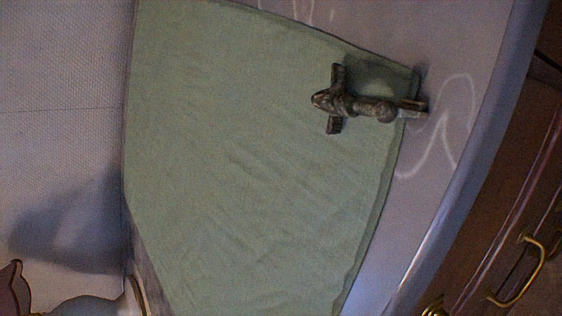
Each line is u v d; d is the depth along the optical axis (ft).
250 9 0.677
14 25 1.293
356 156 0.481
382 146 0.443
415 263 0.417
